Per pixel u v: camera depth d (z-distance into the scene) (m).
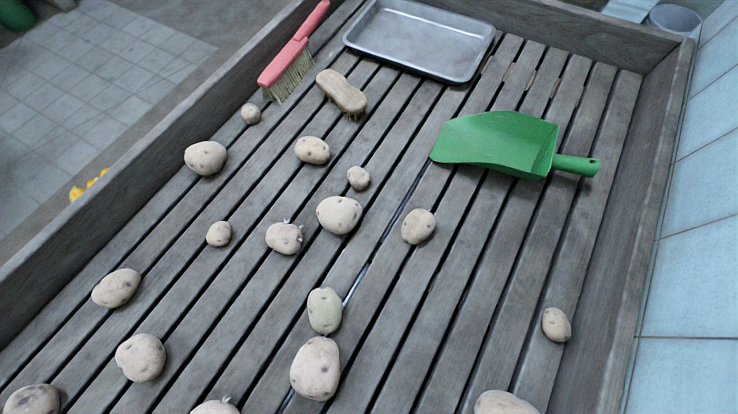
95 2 2.193
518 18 0.665
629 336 0.350
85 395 0.412
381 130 0.590
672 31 1.481
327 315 0.408
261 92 0.643
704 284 0.308
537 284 0.456
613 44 0.615
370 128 0.593
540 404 0.391
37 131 1.685
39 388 0.391
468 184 0.532
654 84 0.576
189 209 0.529
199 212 0.534
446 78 0.604
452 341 0.426
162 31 2.027
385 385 0.407
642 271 0.381
